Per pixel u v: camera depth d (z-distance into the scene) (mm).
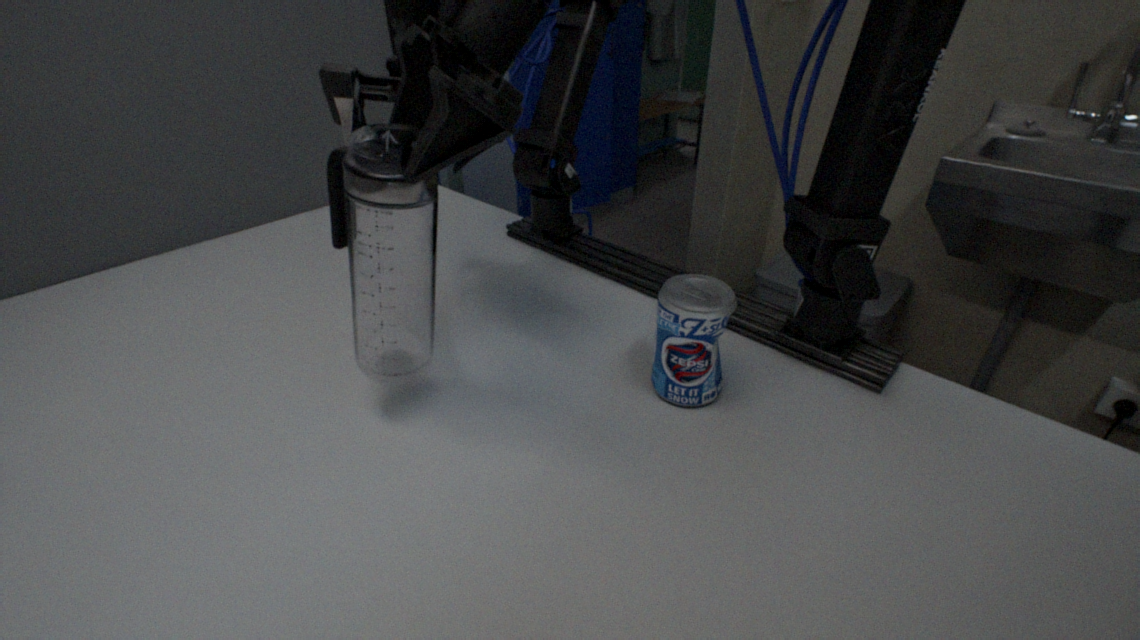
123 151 760
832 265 486
